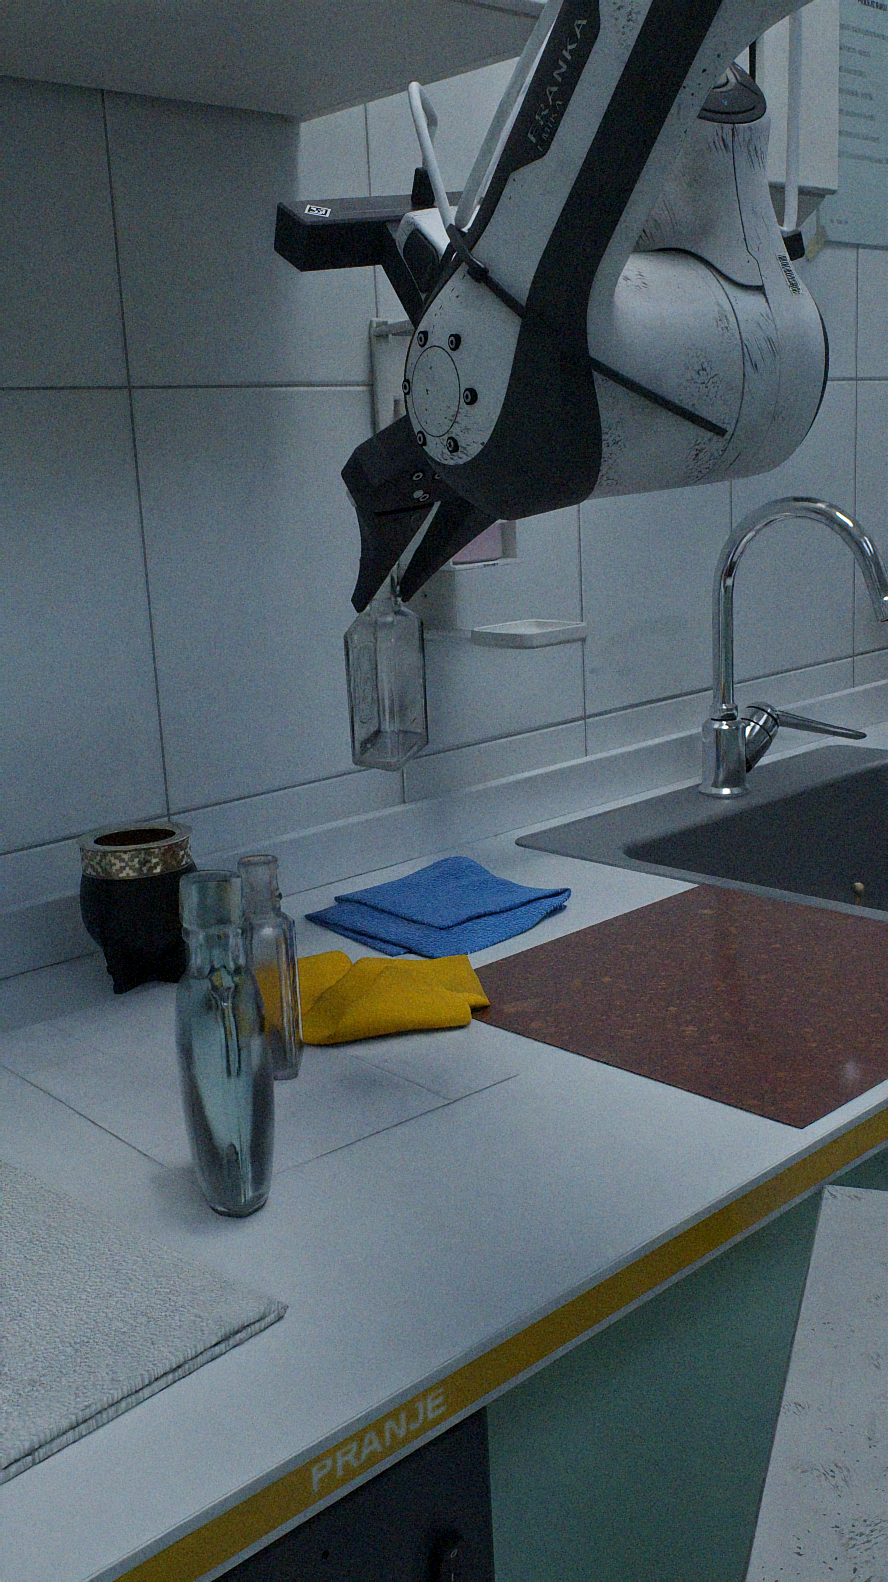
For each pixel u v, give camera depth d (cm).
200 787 122.2
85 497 111.8
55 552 110.7
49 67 99.9
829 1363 60.6
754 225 60.1
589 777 152.5
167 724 119.3
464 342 55.9
